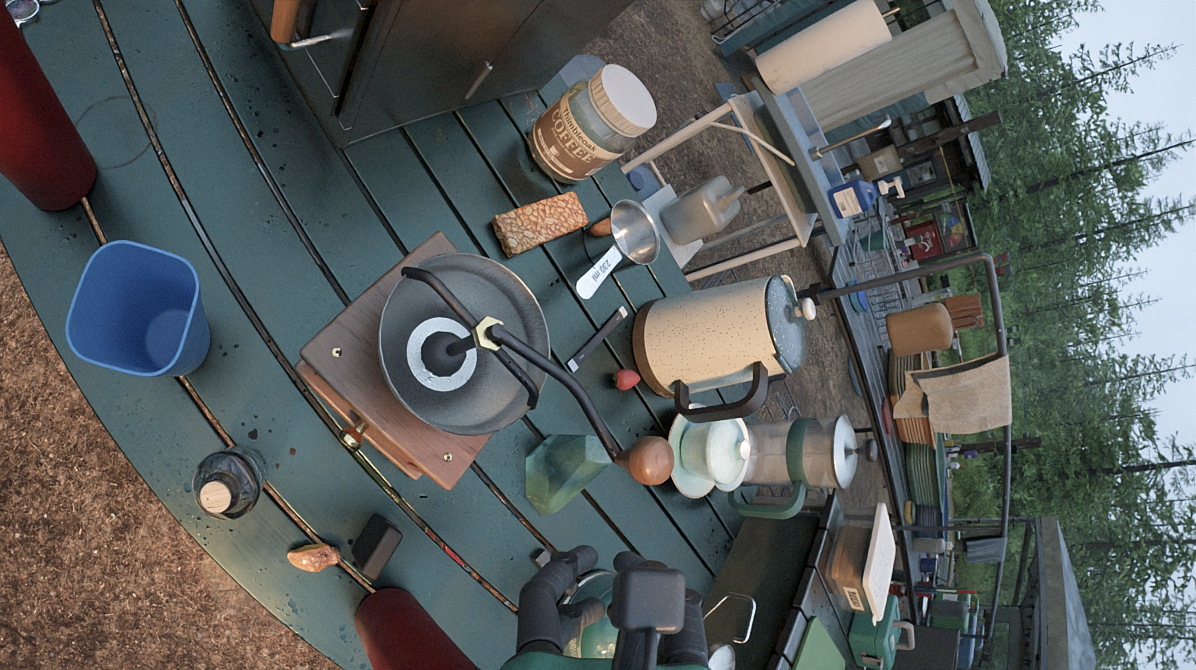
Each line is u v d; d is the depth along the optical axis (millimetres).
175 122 209
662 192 1345
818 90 2633
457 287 242
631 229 503
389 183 330
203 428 208
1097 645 10756
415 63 255
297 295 267
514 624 325
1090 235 12000
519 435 372
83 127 159
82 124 158
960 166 6707
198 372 211
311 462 253
